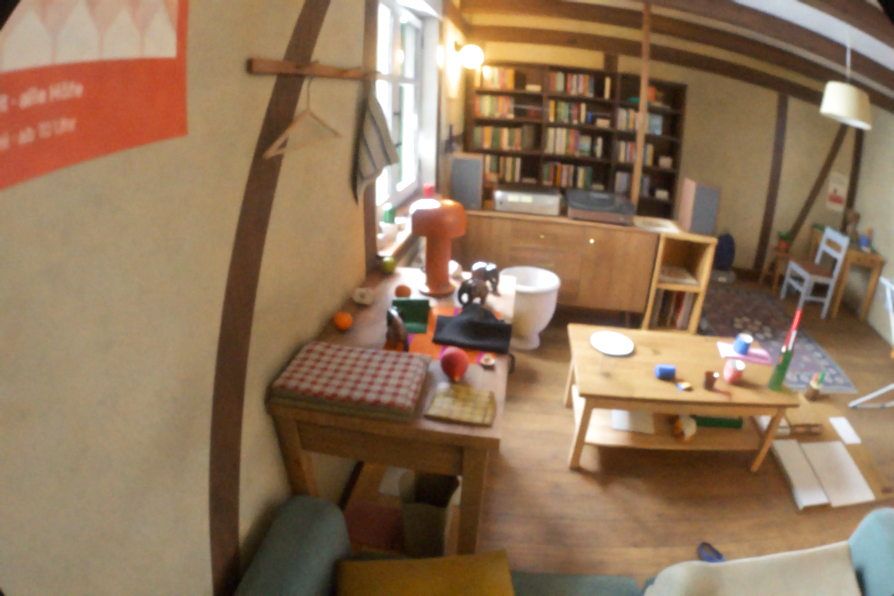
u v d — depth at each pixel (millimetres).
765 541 1446
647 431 1966
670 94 3727
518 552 1560
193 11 576
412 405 1002
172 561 656
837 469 1726
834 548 838
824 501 1519
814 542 1364
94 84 423
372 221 1758
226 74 725
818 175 3672
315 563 891
